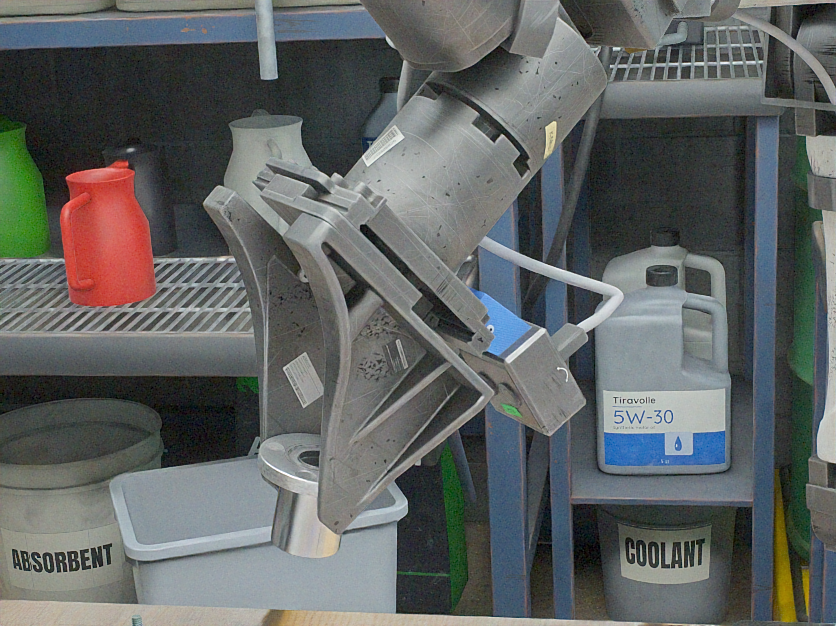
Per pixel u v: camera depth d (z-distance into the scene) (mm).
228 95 2916
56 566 2538
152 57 2919
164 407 3065
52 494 2491
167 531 2273
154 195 2530
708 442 2418
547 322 2306
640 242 2869
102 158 2990
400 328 608
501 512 2272
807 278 2406
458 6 583
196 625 1098
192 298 2339
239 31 2134
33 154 3010
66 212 2059
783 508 2726
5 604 1144
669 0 646
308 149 2921
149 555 2010
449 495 2693
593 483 2426
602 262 2892
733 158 2800
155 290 2187
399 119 629
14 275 2314
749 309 2785
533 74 621
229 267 2296
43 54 2951
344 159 2915
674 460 2430
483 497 3061
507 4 594
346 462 613
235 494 2288
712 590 2602
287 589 2090
